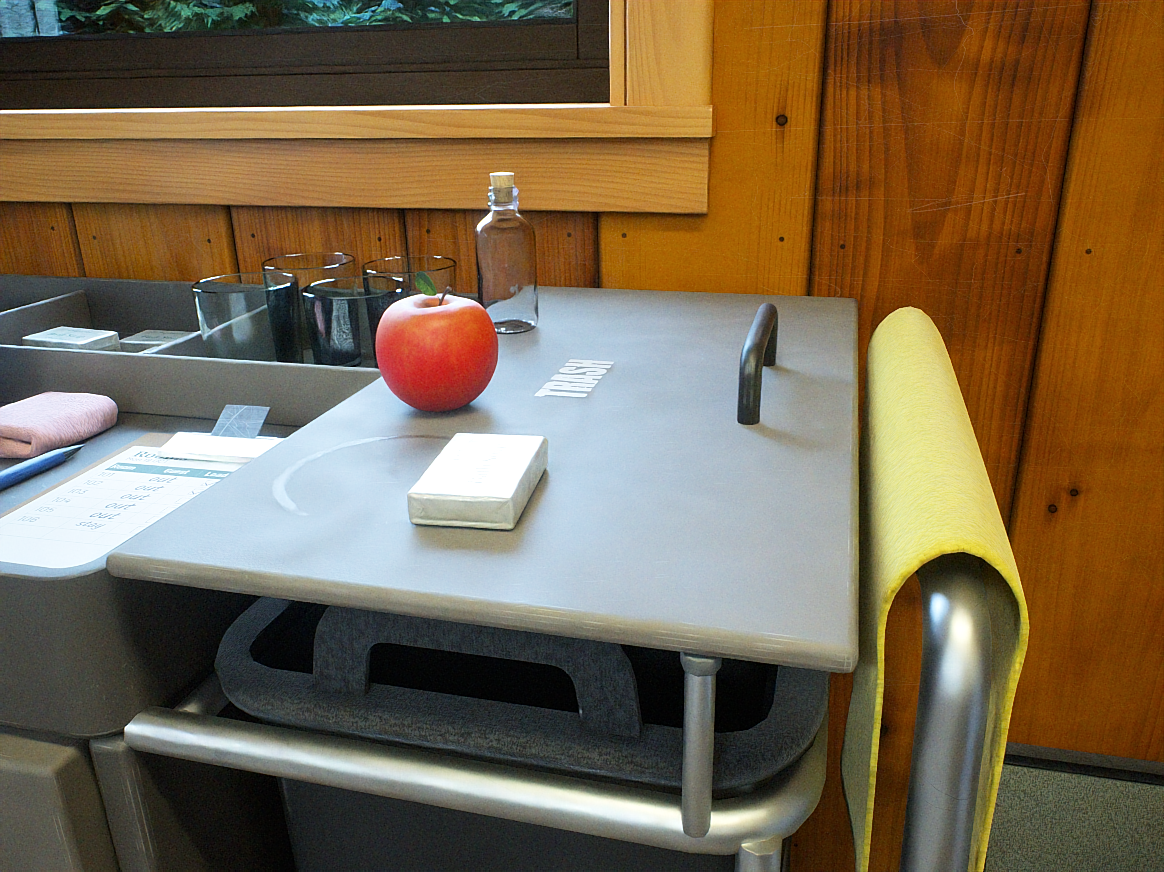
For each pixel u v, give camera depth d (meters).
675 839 0.320
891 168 0.721
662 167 0.753
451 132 0.775
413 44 0.884
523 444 0.395
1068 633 0.815
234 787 0.446
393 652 0.520
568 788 0.333
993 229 0.718
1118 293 0.711
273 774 0.361
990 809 0.351
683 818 0.316
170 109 0.891
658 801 0.326
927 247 0.734
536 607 0.301
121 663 0.366
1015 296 0.731
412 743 0.355
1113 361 0.729
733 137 0.744
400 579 0.319
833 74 0.709
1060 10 0.658
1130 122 0.670
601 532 0.349
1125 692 0.820
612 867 0.370
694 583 0.313
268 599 0.437
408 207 0.820
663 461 0.413
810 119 0.724
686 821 0.315
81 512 0.520
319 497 0.383
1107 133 0.676
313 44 0.908
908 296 0.751
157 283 0.858
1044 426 0.759
